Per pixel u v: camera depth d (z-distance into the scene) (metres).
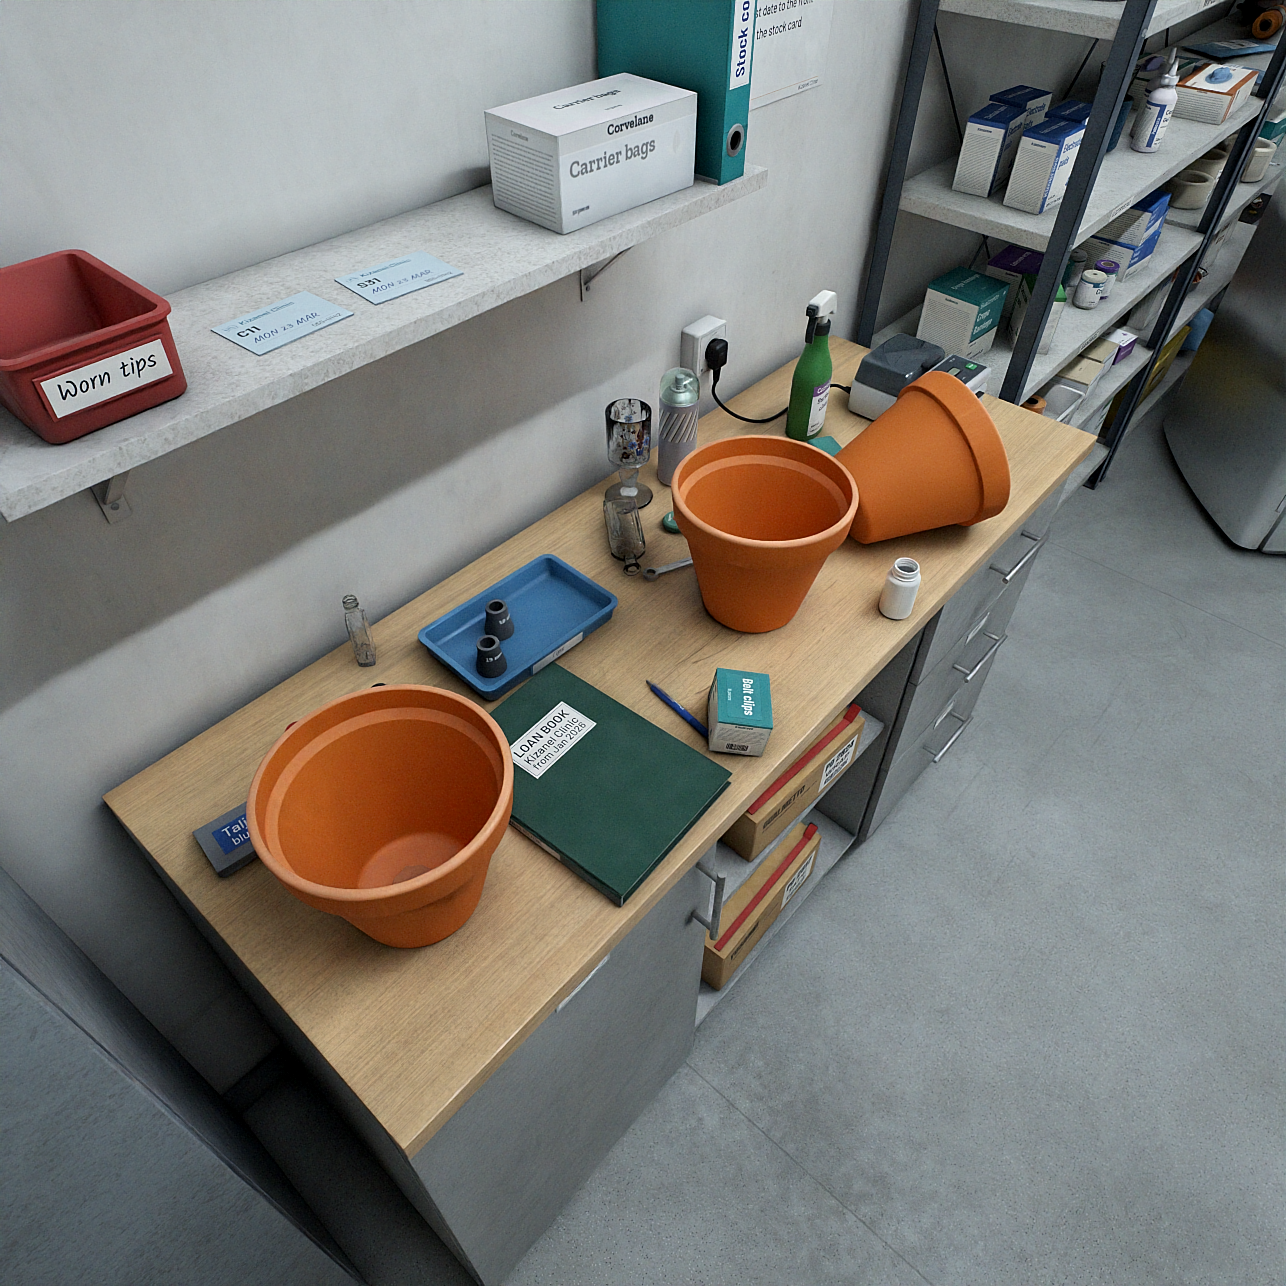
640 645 1.288
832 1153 1.650
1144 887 2.035
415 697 0.955
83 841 1.130
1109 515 2.988
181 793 1.103
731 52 1.018
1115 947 1.934
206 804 1.092
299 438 1.084
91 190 0.801
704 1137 1.665
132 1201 0.833
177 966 1.371
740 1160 1.640
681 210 1.072
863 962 1.903
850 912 1.982
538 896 1.013
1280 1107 1.716
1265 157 2.731
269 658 1.214
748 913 1.717
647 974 1.227
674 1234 1.559
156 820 1.076
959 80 1.863
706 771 1.108
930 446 1.322
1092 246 2.288
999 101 1.806
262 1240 1.065
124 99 0.787
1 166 0.746
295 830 0.904
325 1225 1.562
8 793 1.022
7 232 0.770
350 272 0.930
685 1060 1.760
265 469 1.069
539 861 1.044
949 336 1.951
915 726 1.808
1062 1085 1.737
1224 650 2.559
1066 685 2.458
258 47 0.847
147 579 1.023
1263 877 2.057
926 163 1.927
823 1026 1.809
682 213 1.076
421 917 0.875
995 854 2.089
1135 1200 1.605
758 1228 1.567
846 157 1.684
